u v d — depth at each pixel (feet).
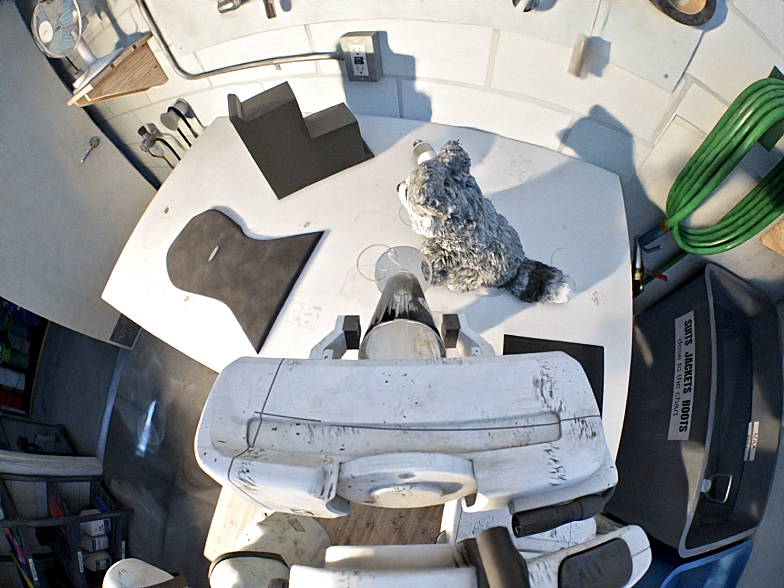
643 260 2.645
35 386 4.380
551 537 0.748
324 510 0.337
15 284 1.772
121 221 3.644
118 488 3.534
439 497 0.350
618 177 1.856
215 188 2.042
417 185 1.063
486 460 0.337
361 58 1.594
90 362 4.628
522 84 1.567
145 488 3.607
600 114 1.507
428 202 1.049
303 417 0.391
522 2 0.998
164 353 4.631
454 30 1.350
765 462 1.195
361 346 0.569
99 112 2.414
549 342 1.449
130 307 1.704
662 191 1.775
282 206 1.892
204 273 1.718
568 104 1.559
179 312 1.654
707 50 0.629
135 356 4.635
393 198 1.845
